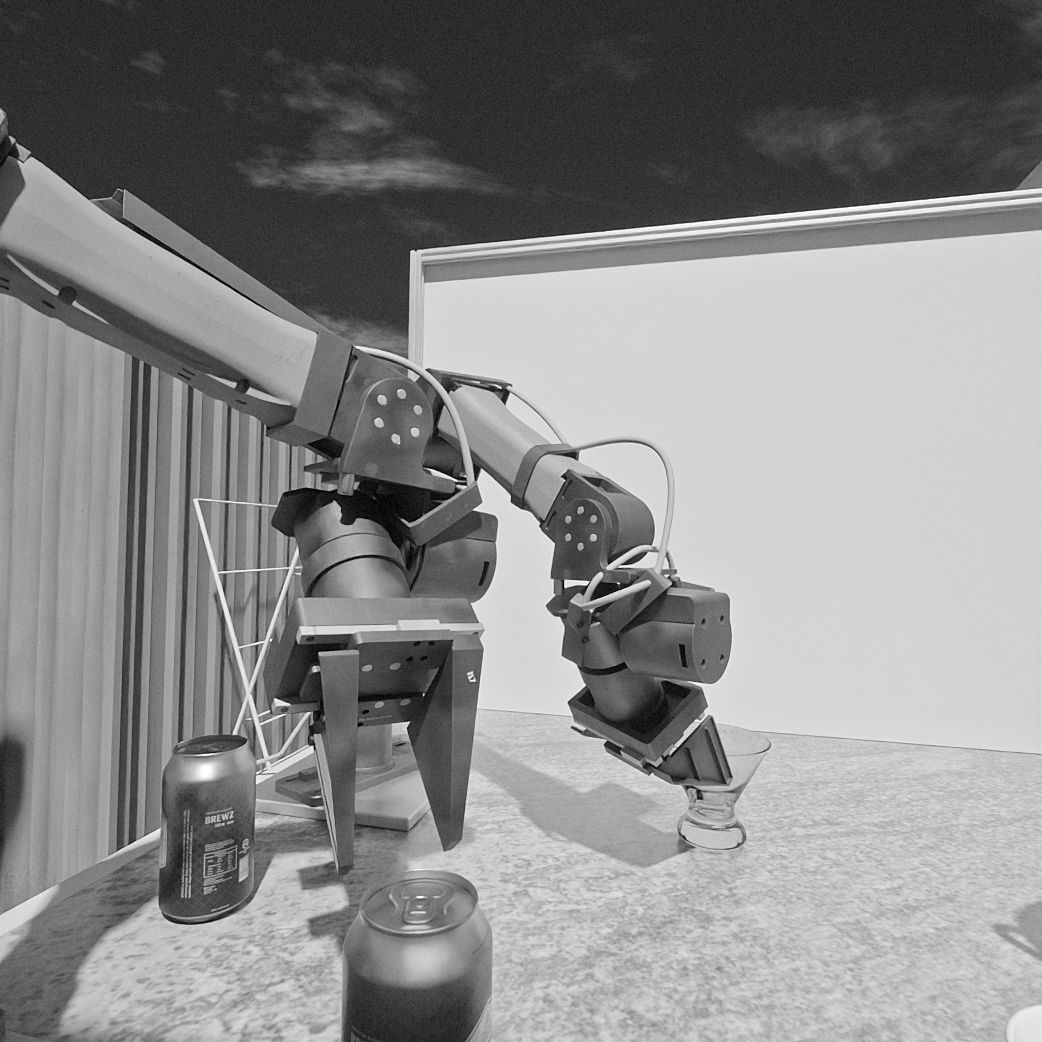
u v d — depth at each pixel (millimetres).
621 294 1064
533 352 1097
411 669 345
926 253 958
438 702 351
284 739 2761
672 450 1037
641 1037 377
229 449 2412
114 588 1891
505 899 519
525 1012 396
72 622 1947
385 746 740
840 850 611
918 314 958
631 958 448
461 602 372
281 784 692
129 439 1930
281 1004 399
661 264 1050
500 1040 373
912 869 577
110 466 1913
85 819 1914
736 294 1021
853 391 976
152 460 2063
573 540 509
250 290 2441
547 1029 382
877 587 960
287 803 668
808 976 432
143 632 2033
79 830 1915
